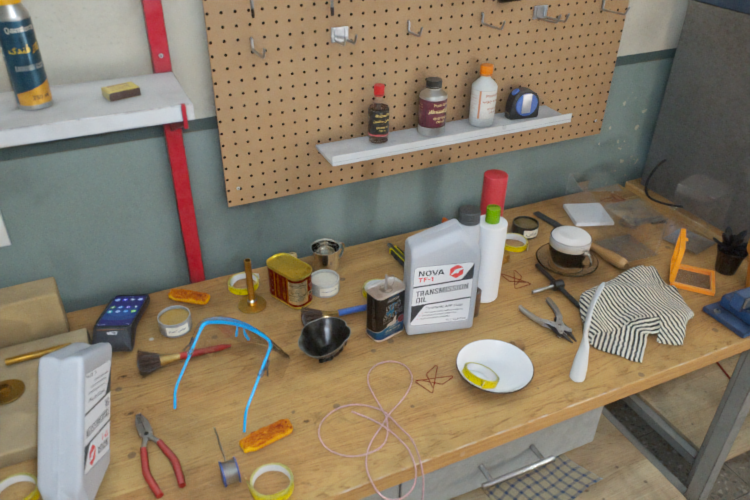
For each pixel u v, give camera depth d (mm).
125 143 1226
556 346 1256
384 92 1377
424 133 1409
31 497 951
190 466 1014
